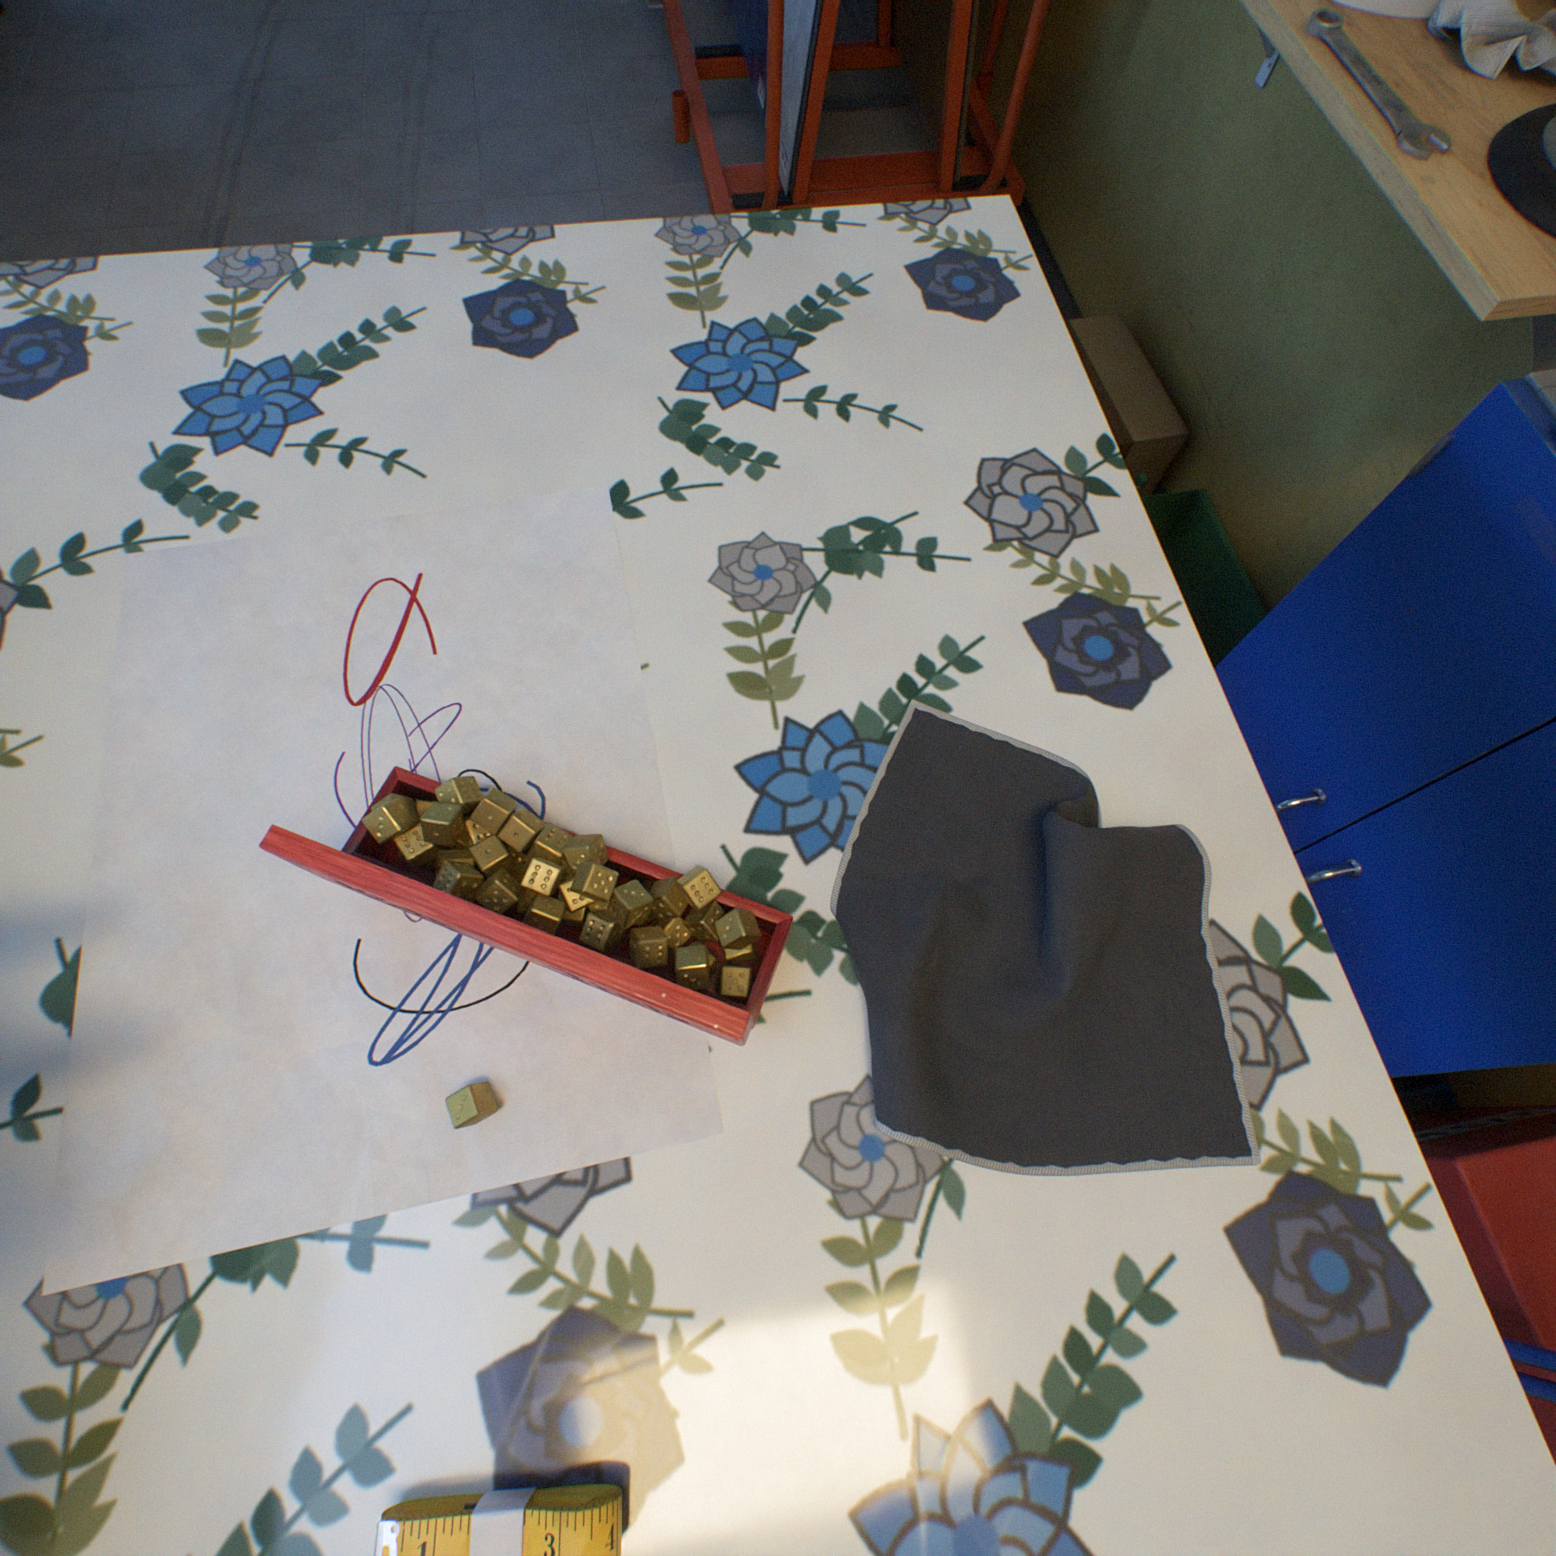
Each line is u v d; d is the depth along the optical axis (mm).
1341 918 862
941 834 461
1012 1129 400
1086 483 571
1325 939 446
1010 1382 361
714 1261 376
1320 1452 355
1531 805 647
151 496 540
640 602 519
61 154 2079
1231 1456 354
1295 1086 415
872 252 662
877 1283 375
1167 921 440
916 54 1816
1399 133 731
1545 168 688
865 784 474
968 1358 364
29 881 435
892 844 458
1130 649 517
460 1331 362
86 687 482
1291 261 1236
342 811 456
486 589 519
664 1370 359
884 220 679
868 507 556
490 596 517
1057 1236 385
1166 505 1459
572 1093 402
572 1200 384
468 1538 318
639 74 2304
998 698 500
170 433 562
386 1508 337
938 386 604
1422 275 1040
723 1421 352
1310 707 858
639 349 609
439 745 474
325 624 504
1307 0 826
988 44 1842
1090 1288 377
